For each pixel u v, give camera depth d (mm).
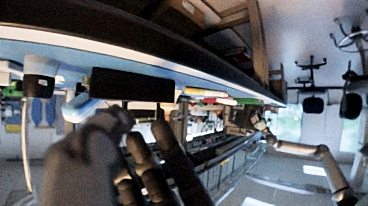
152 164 84
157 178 80
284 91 2066
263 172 3063
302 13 740
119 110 69
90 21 68
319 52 1278
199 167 901
